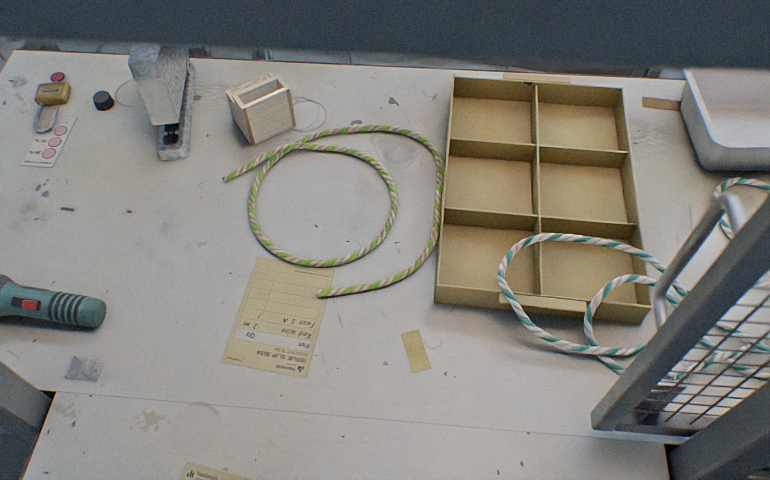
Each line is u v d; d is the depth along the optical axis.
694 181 0.880
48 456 0.691
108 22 0.221
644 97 0.971
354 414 0.709
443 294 0.762
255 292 0.798
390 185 0.878
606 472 0.667
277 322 0.774
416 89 0.995
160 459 0.686
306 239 0.842
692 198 0.864
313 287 0.800
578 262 0.807
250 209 0.860
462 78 0.946
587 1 0.197
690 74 0.892
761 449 0.528
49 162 0.927
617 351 0.726
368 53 0.222
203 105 0.986
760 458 0.548
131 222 0.864
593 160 0.883
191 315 0.783
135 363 0.749
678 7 0.196
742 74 0.913
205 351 0.755
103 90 1.011
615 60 0.215
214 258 0.828
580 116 0.948
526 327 0.763
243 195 0.885
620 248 0.761
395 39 0.216
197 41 0.225
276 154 0.914
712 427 0.589
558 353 0.743
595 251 0.815
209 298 0.795
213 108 0.982
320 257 0.825
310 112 0.972
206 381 0.734
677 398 0.710
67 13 0.220
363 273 0.810
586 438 0.688
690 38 0.205
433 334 0.760
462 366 0.737
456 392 0.720
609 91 0.930
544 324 0.764
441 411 0.708
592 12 0.200
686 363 0.732
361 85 1.003
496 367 0.735
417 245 0.832
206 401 0.721
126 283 0.811
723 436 0.568
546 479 0.665
